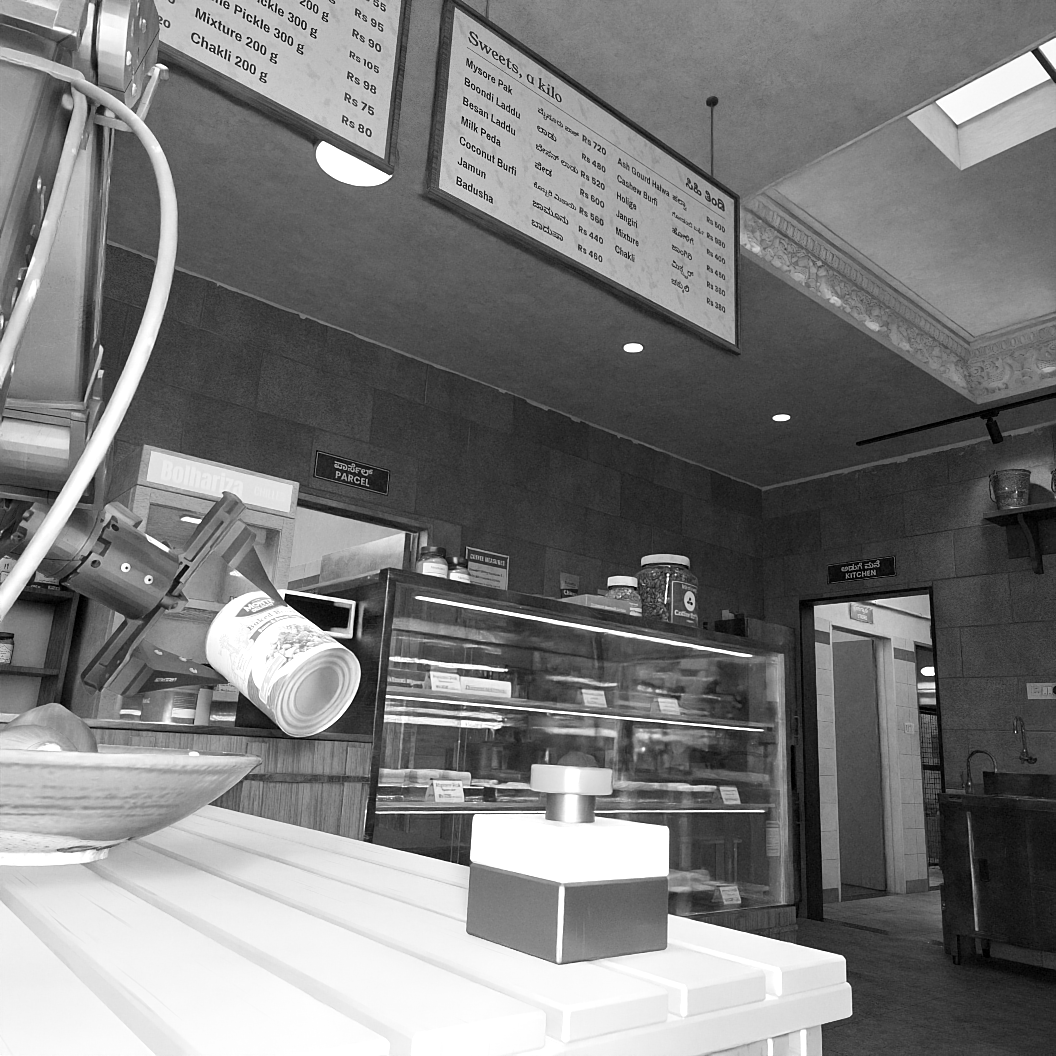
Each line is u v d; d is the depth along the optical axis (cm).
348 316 428.3
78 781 48.6
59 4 32.9
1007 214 385.1
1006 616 506.4
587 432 546.3
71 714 64.4
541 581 501.6
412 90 277.7
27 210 30.4
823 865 634.6
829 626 690.4
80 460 21.9
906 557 560.5
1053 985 418.9
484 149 205.8
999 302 457.1
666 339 434.1
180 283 390.8
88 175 43.1
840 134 286.7
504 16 247.7
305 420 420.2
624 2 240.9
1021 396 477.1
